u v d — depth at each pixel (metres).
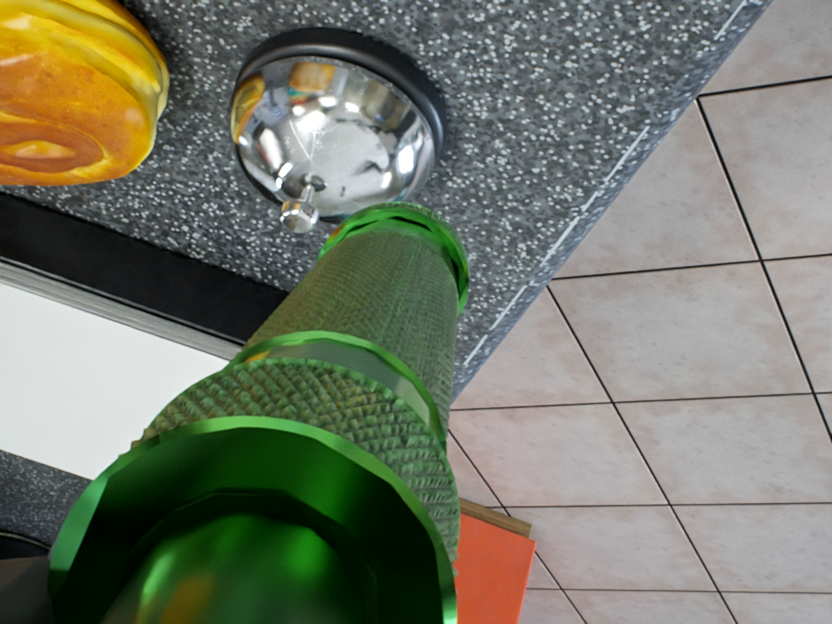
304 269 0.671
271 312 0.673
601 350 2.149
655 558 2.616
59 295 0.662
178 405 0.115
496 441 2.422
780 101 1.680
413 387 0.139
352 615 0.093
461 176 0.594
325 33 0.539
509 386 2.282
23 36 0.534
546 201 0.595
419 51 0.544
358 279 0.181
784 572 2.548
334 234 0.266
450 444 2.464
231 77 0.579
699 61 0.518
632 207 1.884
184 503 0.099
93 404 0.728
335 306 0.159
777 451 2.254
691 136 1.758
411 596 0.099
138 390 0.707
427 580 0.099
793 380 2.099
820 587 2.561
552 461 2.432
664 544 2.568
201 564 0.086
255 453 0.098
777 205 1.818
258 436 0.098
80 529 0.100
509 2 0.515
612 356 2.155
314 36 0.539
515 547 2.561
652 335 2.091
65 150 0.566
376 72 0.539
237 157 0.558
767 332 2.025
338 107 0.528
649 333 2.089
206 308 0.664
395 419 0.114
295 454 0.098
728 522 2.457
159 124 0.612
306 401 0.107
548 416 2.325
